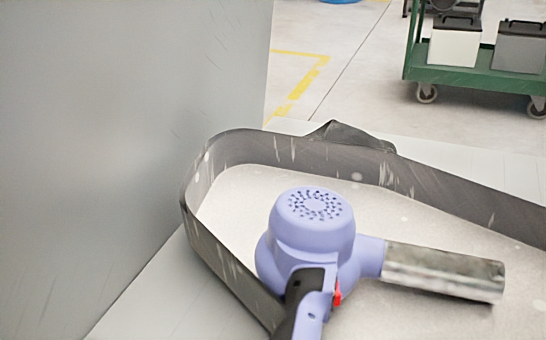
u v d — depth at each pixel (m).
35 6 0.316
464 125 2.330
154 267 0.543
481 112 2.446
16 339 0.378
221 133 0.588
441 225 0.525
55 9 0.332
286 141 0.577
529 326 0.436
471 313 0.448
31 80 0.328
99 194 0.431
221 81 0.618
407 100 2.567
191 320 0.482
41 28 0.325
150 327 0.475
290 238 0.405
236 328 0.474
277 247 0.413
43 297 0.396
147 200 0.515
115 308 0.494
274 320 0.430
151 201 0.523
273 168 0.605
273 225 0.418
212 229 0.538
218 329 0.472
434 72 2.381
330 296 0.374
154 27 0.448
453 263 0.439
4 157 0.322
